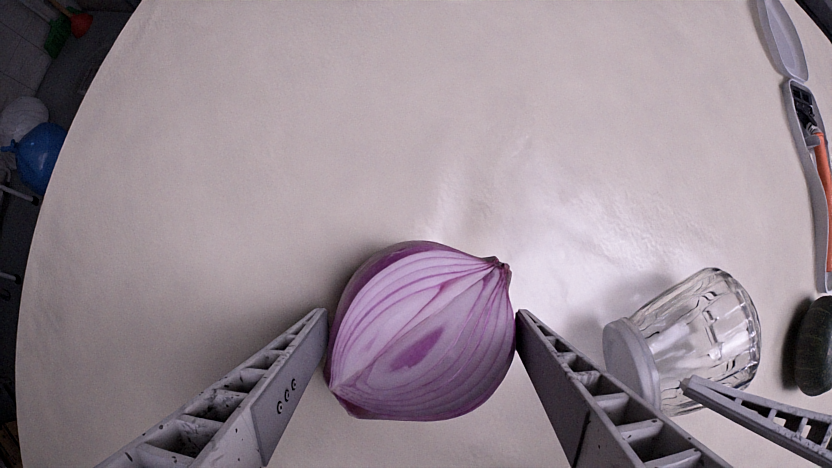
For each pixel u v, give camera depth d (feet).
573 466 0.255
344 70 0.664
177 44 0.696
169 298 0.630
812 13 0.786
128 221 0.652
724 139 0.618
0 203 3.939
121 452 0.167
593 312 0.595
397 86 0.656
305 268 0.625
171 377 0.612
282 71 0.671
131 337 0.624
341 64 0.666
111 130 0.681
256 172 0.649
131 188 0.660
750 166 0.609
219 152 0.657
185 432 0.222
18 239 3.820
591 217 0.614
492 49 0.657
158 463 0.177
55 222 0.665
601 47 0.651
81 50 4.136
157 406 0.606
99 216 0.658
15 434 2.759
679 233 0.603
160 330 0.624
